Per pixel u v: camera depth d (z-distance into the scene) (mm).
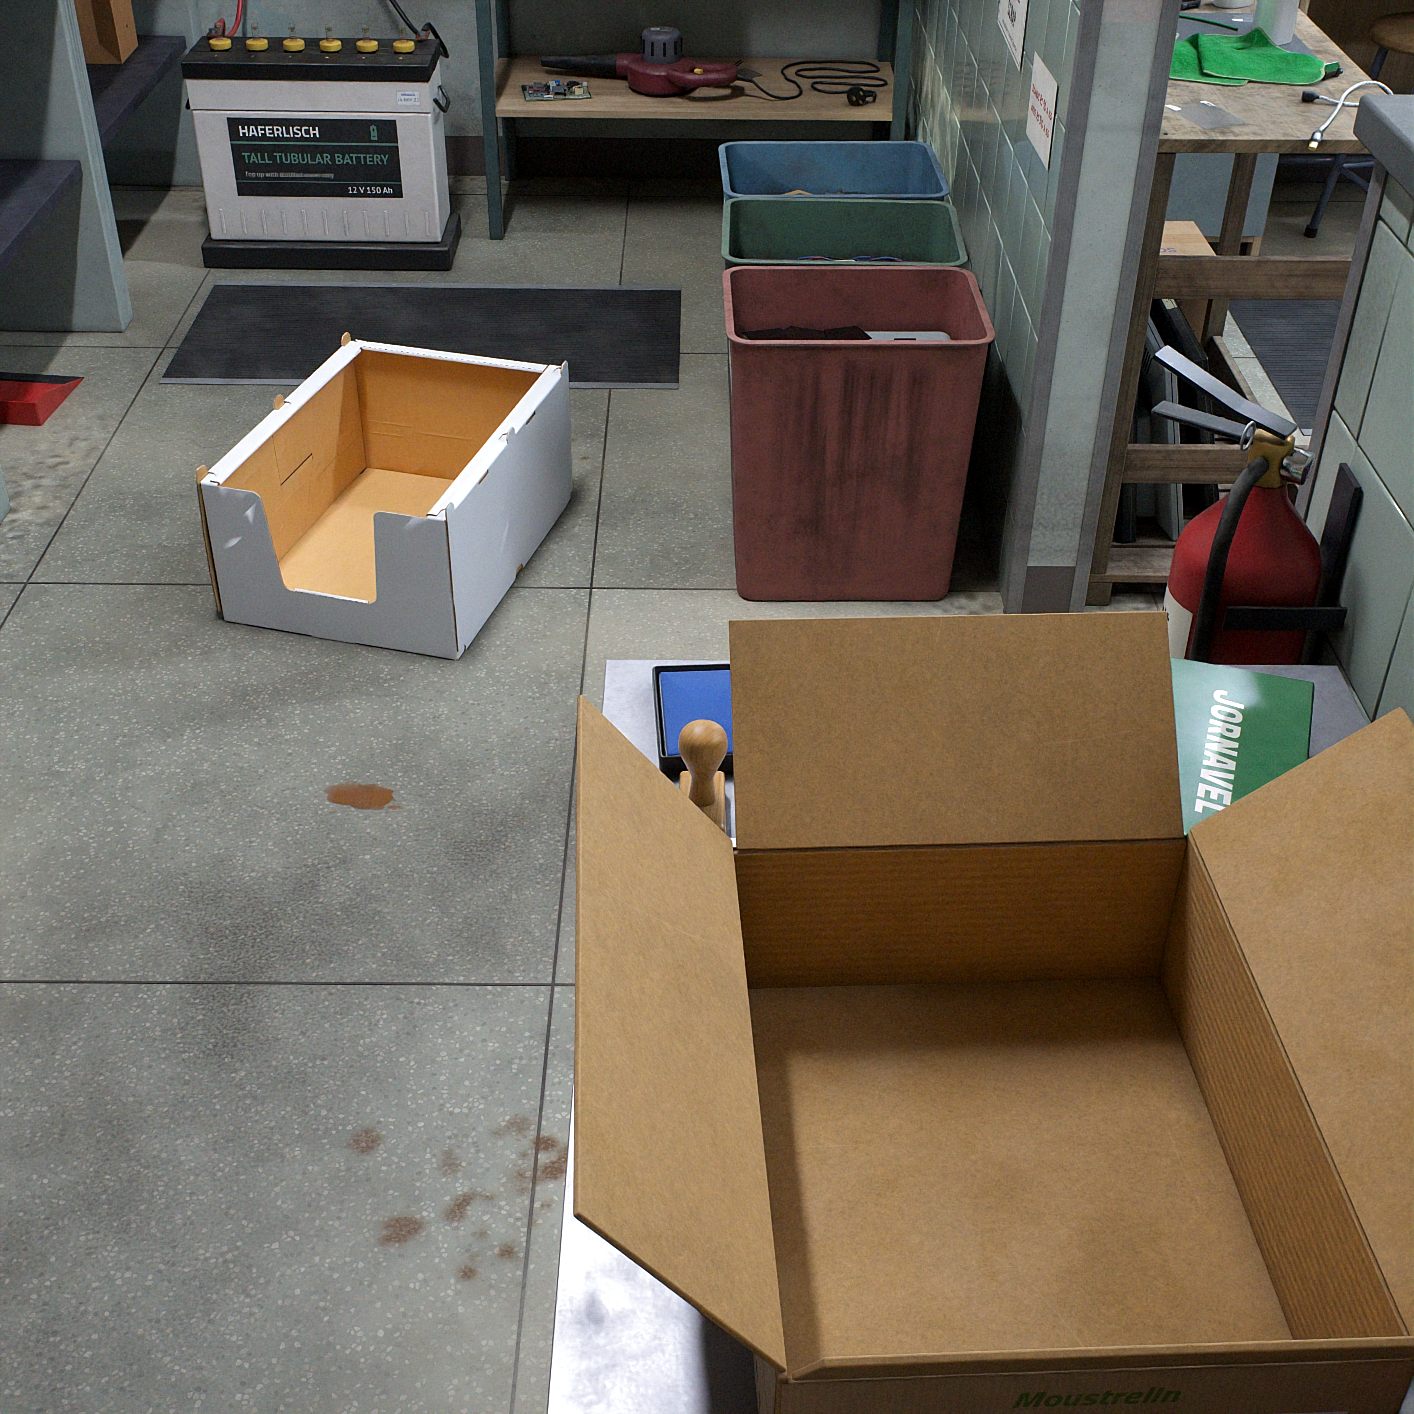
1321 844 922
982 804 989
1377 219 1321
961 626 1006
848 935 1020
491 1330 1782
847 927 1016
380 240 3988
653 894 854
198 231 4191
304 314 3804
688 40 4331
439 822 2428
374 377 3134
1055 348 2587
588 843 826
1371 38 3887
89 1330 1779
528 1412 1710
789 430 2702
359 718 2622
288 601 2770
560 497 3097
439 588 2675
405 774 2514
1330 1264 806
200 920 2265
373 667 2730
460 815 2441
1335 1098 820
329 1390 1727
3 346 3660
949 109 3563
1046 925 1023
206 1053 2081
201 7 4290
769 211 3101
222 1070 2060
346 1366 1748
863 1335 852
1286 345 3723
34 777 2501
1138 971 1048
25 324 3710
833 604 2890
